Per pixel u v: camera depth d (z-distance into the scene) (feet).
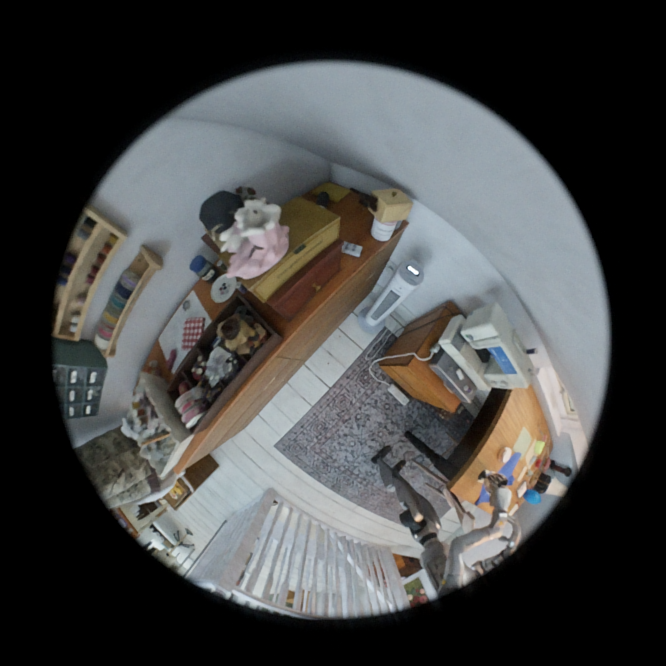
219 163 0.798
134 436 0.828
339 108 0.257
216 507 3.096
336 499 3.344
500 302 1.578
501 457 1.310
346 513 3.229
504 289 1.397
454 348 1.798
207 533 2.691
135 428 0.876
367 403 3.833
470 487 1.329
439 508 3.083
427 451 2.495
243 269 0.743
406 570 1.924
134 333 1.173
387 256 2.402
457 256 1.715
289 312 1.406
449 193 0.635
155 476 1.068
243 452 3.589
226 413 1.457
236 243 0.792
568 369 0.513
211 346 1.496
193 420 1.118
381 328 4.099
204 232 1.318
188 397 1.172
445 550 0.645
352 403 3.836
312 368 3.999
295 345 1.953
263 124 0.535
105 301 0.647
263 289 0.982
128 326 1.050
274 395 3.548
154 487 0.951
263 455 3.588
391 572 1.661
